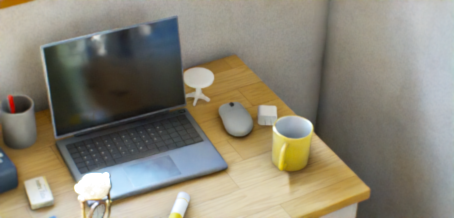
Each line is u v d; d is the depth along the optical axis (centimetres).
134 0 214.1
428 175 228.2
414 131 228.6
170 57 210.9
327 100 259.7
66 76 201.7
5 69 206.4
